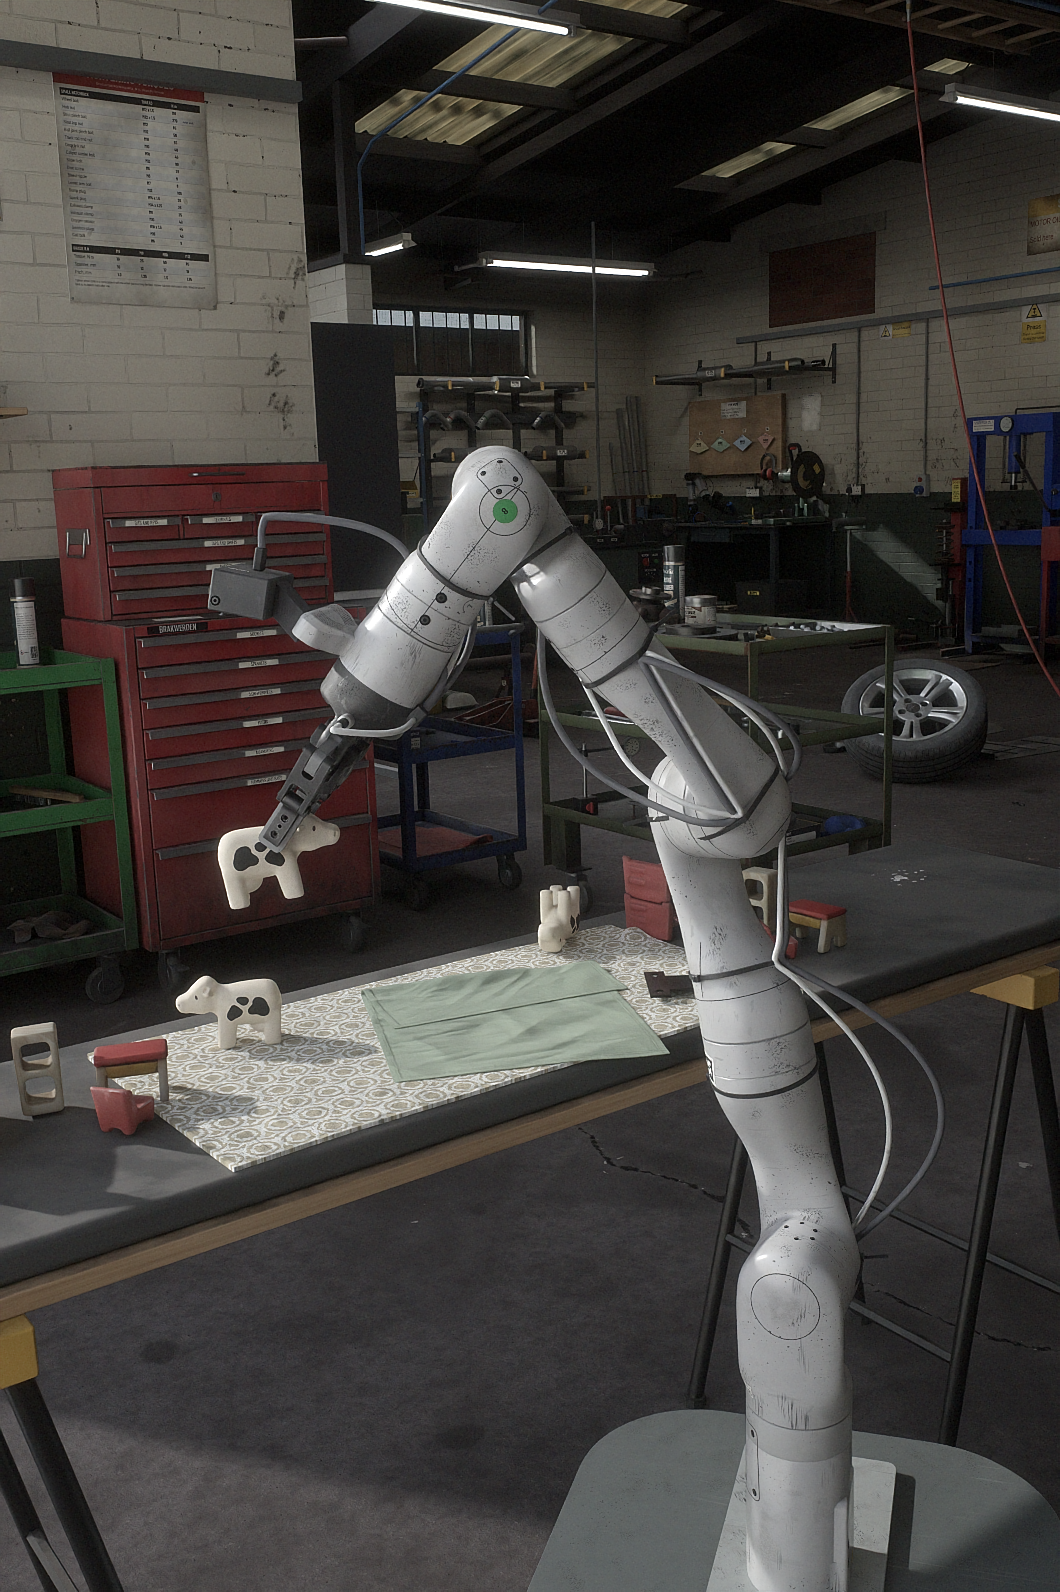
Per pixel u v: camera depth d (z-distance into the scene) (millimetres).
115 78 3958
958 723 6229
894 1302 2364
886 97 9731
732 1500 1453
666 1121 3059
